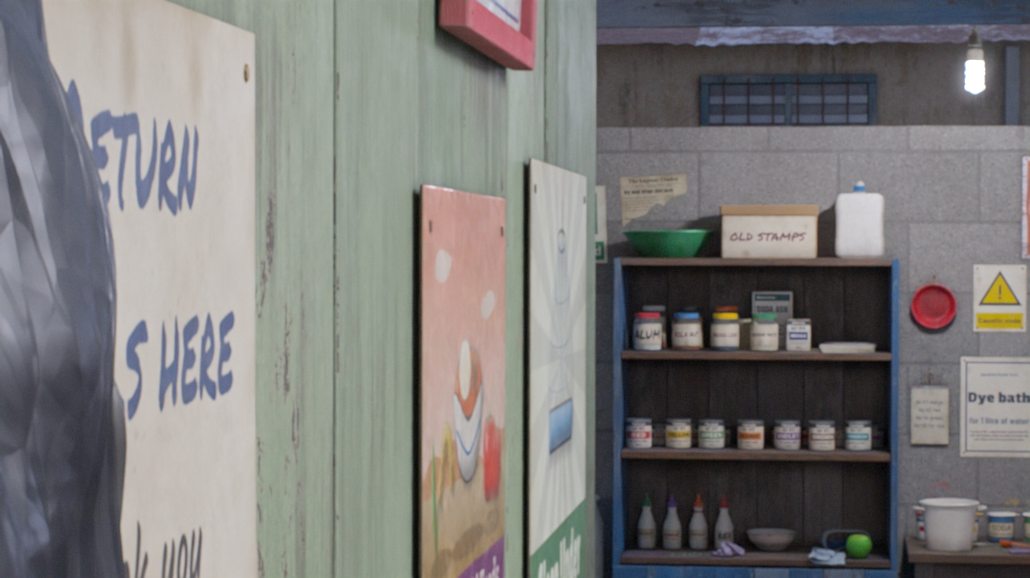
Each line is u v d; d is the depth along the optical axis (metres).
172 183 0.731
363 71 1.056
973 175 8.246
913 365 8.281
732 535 8.225
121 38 0.676
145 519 0.702
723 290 8.333
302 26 0.933
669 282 8.355
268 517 0.879
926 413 8.268
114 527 0.400
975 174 8.245
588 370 2.123
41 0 0.420
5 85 0.376
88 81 0.645
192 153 0.754
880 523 8.283
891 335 7.957
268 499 0.879
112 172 0.667
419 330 1.213
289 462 0.914
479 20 1.287
